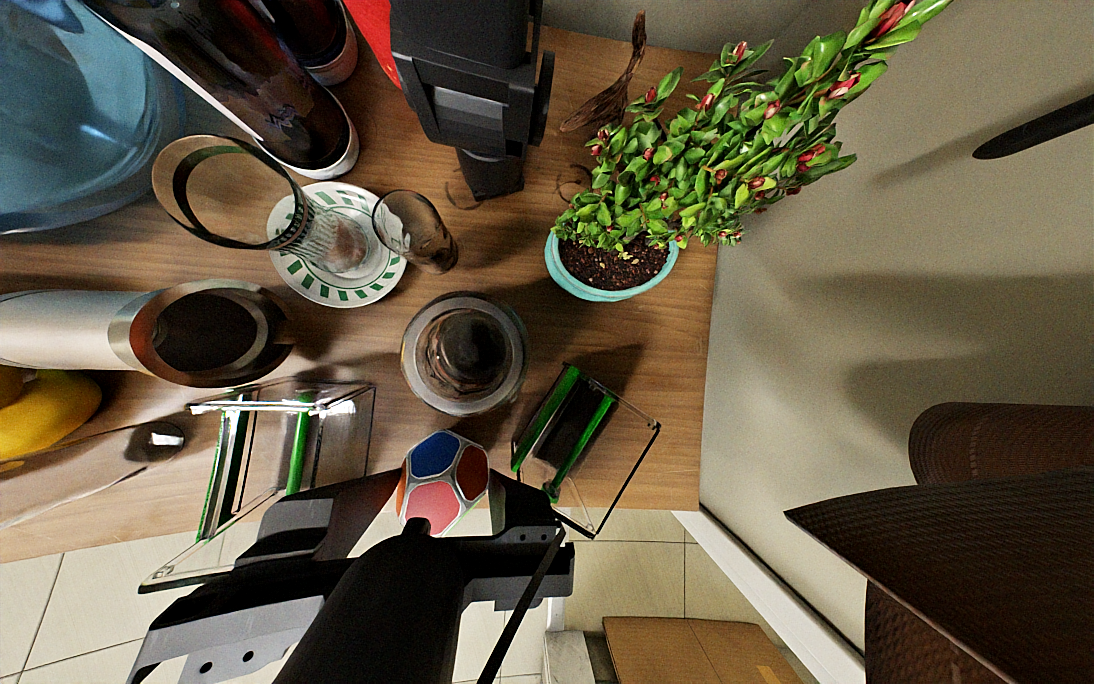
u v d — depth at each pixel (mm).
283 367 231
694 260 271
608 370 264
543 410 225
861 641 192
